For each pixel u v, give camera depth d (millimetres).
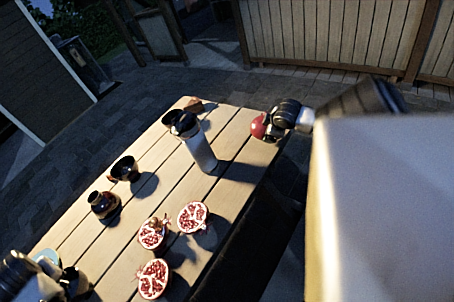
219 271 1204
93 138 2708
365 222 95
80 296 508
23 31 2315
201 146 655
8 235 1919
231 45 3524
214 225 623
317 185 131
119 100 3296
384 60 1703
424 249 80
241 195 667
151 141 999
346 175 114
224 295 1110
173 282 541
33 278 263
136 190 808
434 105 1546
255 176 701
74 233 746
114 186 870
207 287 1161
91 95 3403
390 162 112
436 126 117
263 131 719
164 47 3426
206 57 3452
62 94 3028
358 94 209
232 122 924
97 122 3001
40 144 2951
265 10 2005
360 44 1731
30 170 2696
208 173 766
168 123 974
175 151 899
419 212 90
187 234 585
